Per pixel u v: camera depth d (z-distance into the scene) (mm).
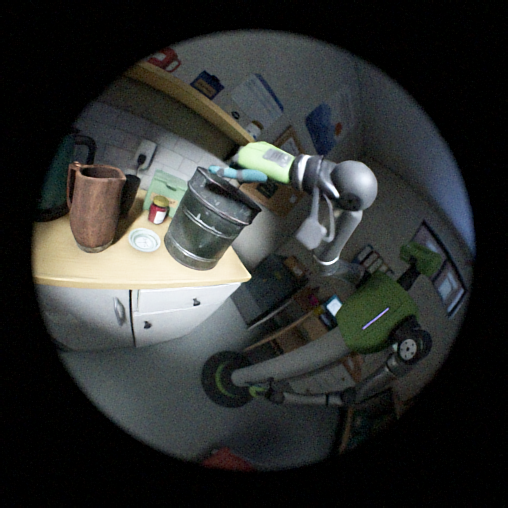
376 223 1148
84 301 154
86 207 107
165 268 308
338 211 164
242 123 486
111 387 217
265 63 222
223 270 477
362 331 320
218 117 309
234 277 489
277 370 536
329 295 1429
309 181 152
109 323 265
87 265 140
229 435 350
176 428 253
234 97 354
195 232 316
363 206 129
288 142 677
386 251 1059
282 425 539
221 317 1305
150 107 224
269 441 361
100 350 331
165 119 303
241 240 1269
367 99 425
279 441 369
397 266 956
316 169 138
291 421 595
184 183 469
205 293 447
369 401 647
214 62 169
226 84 284
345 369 706
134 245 263
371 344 270
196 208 291
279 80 322
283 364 535
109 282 169
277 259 1320
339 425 554
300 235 137
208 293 460
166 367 596
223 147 553
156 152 386
